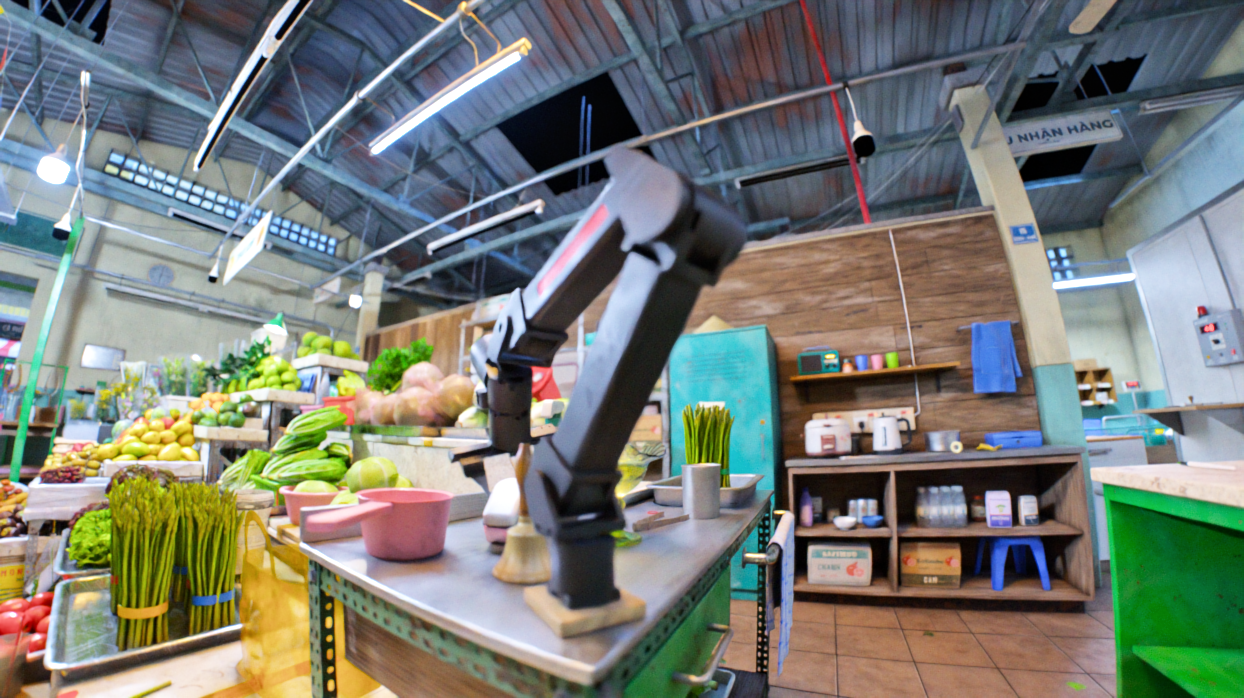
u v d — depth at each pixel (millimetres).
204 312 5223
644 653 358
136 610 558
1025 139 2143
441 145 5576
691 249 293
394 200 4339
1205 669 455
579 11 3706
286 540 1043
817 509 2219
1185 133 3093
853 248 2497
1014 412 1882
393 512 452
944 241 2211
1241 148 2541
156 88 2233
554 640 285
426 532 474
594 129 5187
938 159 4622
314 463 1299
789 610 810
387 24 4376
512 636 288
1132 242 4192
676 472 2358
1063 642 1147
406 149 5645
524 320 450
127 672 491
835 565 1921
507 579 414
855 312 2431
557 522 328
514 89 4663
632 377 321
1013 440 1703
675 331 323
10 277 3712
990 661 1140
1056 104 2390
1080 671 972
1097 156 3913
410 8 4195
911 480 2088
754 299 2780
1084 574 1334
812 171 3409
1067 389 1735
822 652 1403
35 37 2334
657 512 857
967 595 1531
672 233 276
